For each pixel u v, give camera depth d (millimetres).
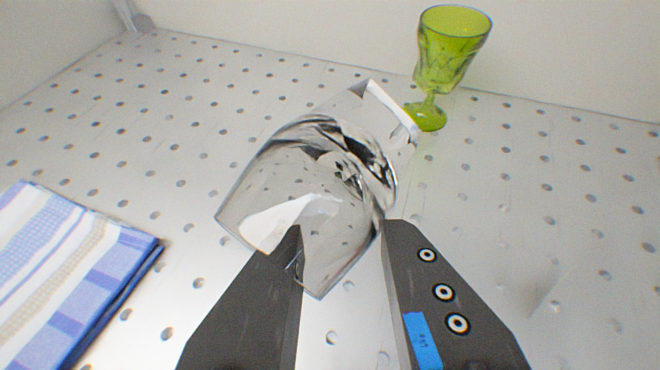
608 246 327
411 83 509
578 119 452
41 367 253
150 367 265
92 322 272
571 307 290
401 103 477
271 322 100
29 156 421
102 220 327
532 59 429
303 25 514
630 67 395
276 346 93
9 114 476
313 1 476
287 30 533
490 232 339
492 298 296
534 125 442
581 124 442
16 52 479
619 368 259
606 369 259
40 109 483
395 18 452
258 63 552
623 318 283
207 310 293
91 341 276
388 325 283
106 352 273
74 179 395
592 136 427
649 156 403
